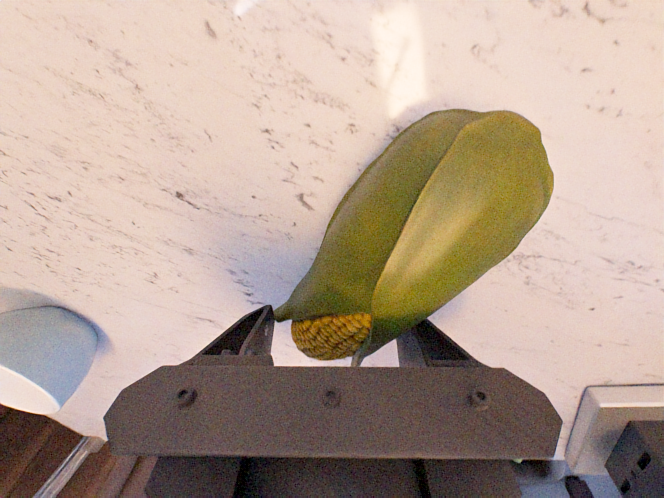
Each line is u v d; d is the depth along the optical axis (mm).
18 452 1011
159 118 122
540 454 55
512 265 139
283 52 101
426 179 70
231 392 66
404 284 79
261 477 70
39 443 1037
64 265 194
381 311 86
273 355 222
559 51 89
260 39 99
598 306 146
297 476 65
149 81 113
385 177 81
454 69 96
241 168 130
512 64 93
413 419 61
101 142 133
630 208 114
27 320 197
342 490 62
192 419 61
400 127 110
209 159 130
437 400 64
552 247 130
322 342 115
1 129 137
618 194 112
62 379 198
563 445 237
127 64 111
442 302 87
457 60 95
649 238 121
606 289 139
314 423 60
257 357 78
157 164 136
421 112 105
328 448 56
